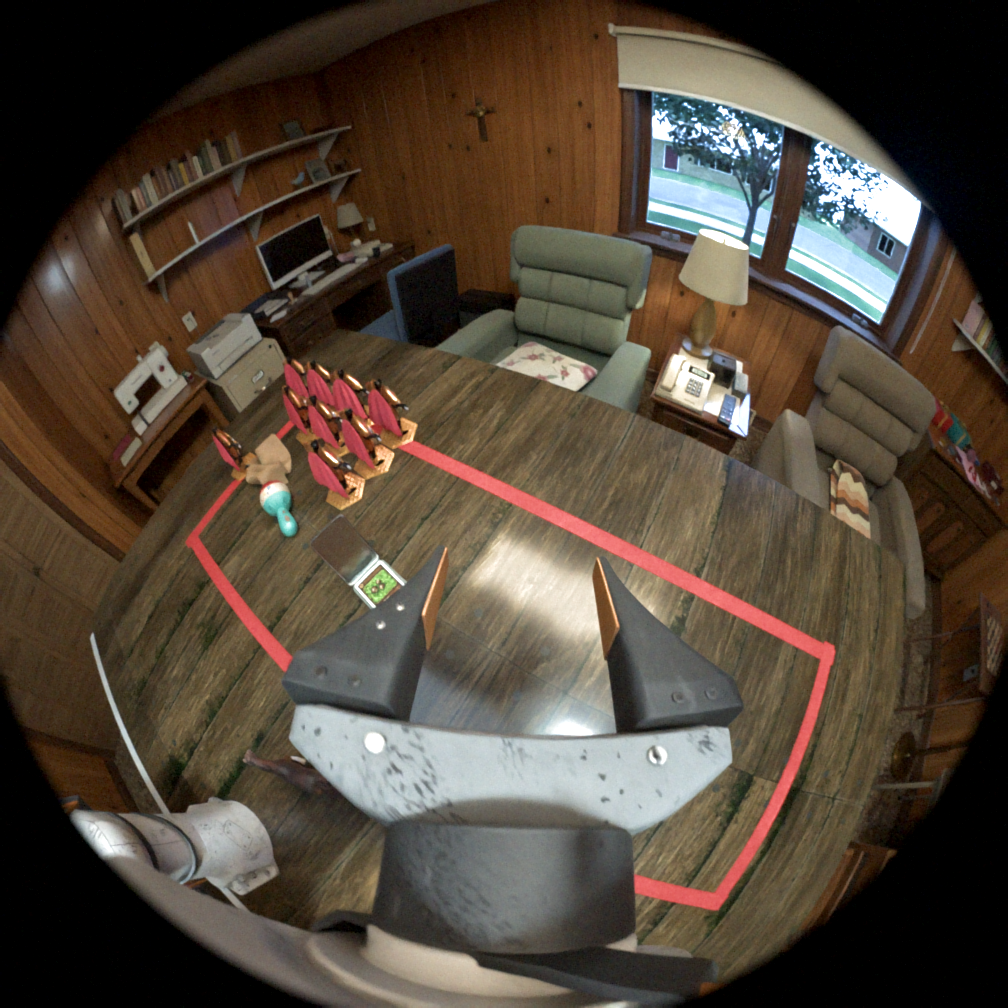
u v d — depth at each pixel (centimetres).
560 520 61.6
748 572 52.7
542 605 54.1
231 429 86.1
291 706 47.0
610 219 141.4
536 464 68.3
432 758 7.4
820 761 32.2
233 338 146.2
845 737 32.8
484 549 60.0
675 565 55.2
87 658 87.4
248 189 124.8
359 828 36.3
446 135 128.8
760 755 36.3
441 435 74.4
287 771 35.0
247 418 87.5
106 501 94.2
